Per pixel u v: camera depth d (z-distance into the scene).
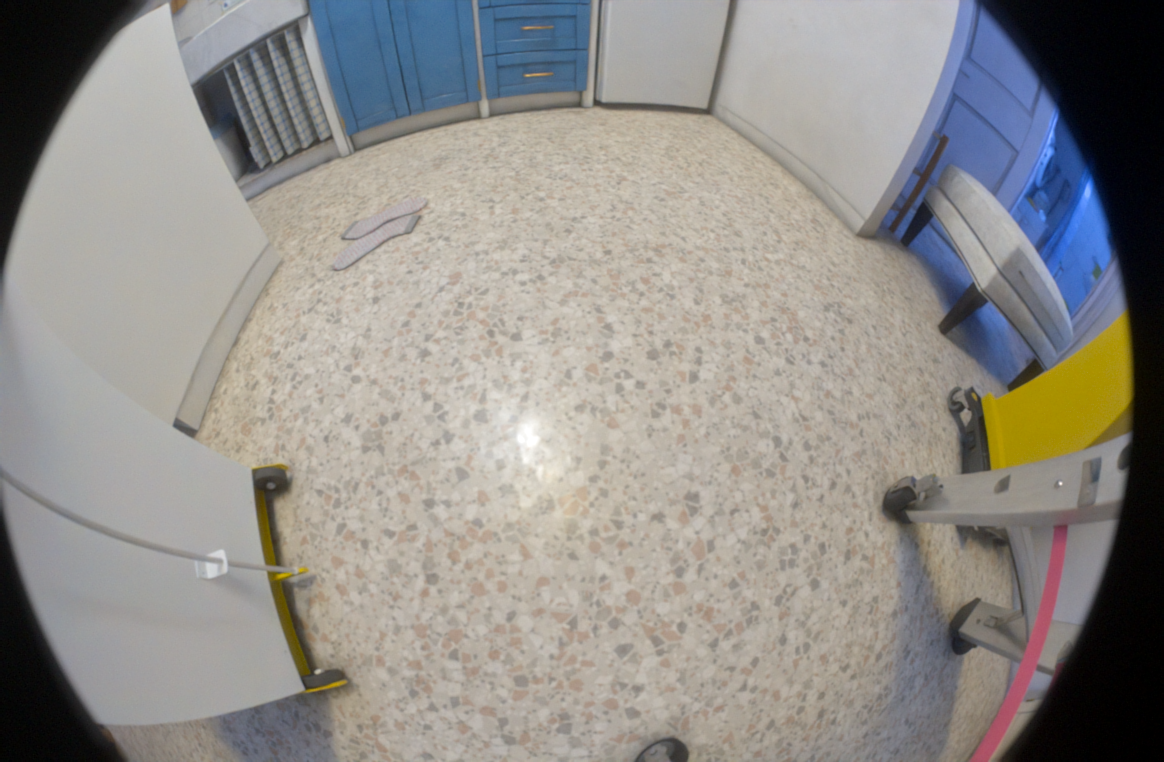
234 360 0.584
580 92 1.139
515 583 0.421
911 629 0.322
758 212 0.828
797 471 0.489
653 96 1.135
